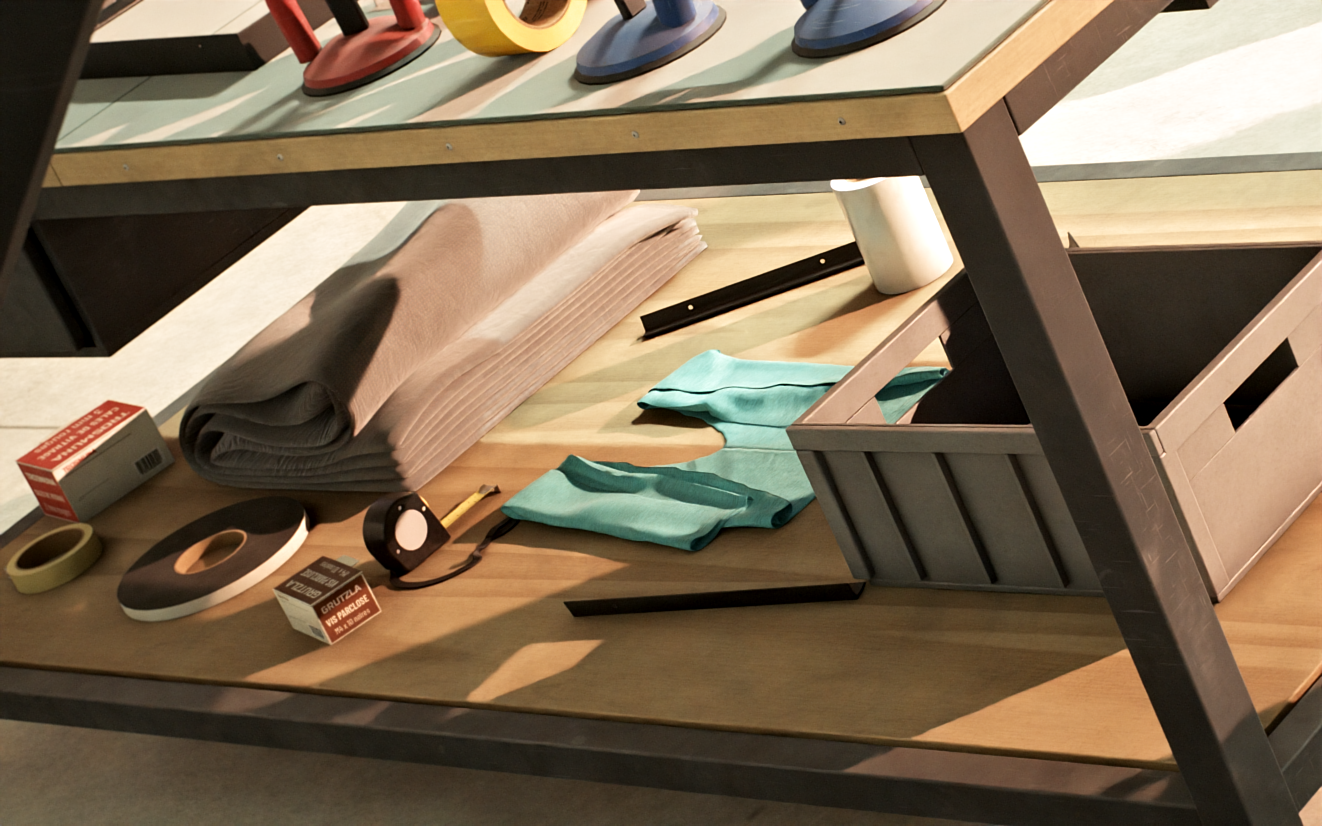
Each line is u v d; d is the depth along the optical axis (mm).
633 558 3512
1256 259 3182
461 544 3690
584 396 3906
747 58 2637
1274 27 4727
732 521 3480
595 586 3490
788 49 2620
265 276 5354
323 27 3123
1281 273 3174
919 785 2962
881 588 3267
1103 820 2847
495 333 3940
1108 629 3051
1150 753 2857
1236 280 3210
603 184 2759
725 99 2577
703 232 4197
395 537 3660
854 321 3812
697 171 2687
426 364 3926
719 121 2586
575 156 2759
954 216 2553
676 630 3345
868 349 3736
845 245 3951
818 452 3211
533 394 3964
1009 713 2991
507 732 3301
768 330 3876
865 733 3051
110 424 4155
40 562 4063
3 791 4140
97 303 3327
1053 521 3083
